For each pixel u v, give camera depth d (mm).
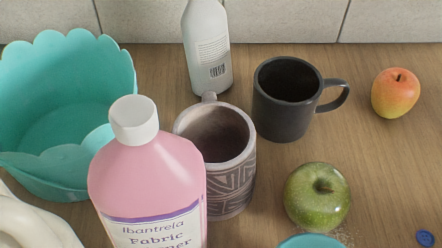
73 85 554
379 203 487
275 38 663
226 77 574
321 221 418
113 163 274
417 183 506
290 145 540
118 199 283
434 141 550
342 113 578
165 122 561
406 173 516
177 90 601
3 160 393
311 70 513
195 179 295
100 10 610
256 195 491
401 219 475
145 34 649
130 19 625
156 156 273
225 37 540
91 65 531
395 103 526
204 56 535
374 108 565
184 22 511
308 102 473
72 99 571
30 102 528
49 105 555
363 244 454
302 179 431
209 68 549
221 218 461
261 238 456
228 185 415
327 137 550
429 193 498
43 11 608
